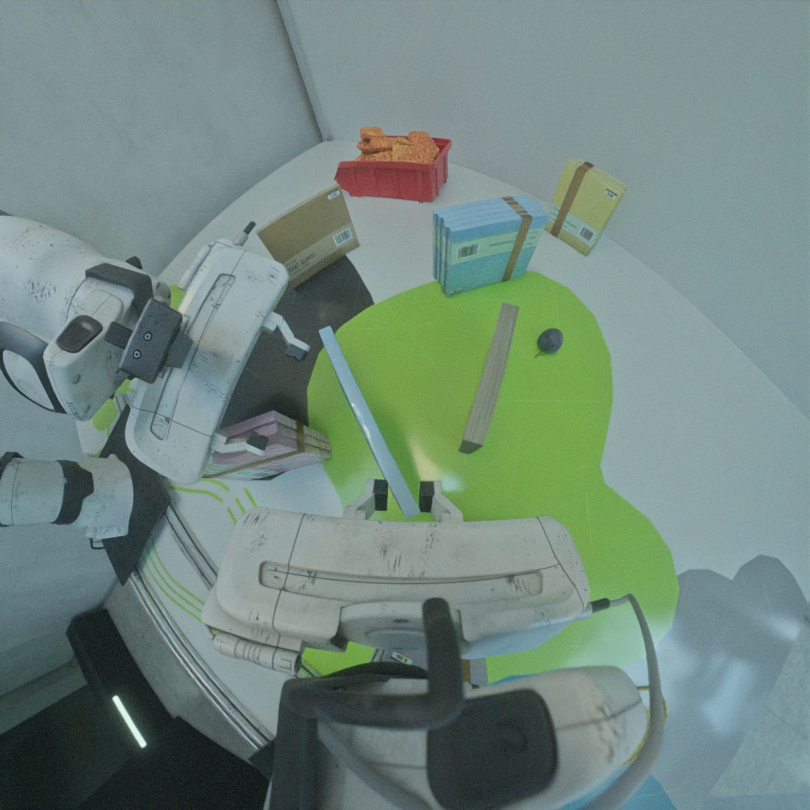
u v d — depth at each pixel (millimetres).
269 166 703
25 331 100
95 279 112
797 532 236
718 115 155
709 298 350
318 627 92
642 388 367
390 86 420
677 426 340
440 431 391
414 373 416
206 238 608
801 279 193
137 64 251
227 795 562
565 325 411
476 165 531
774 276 224
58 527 666
